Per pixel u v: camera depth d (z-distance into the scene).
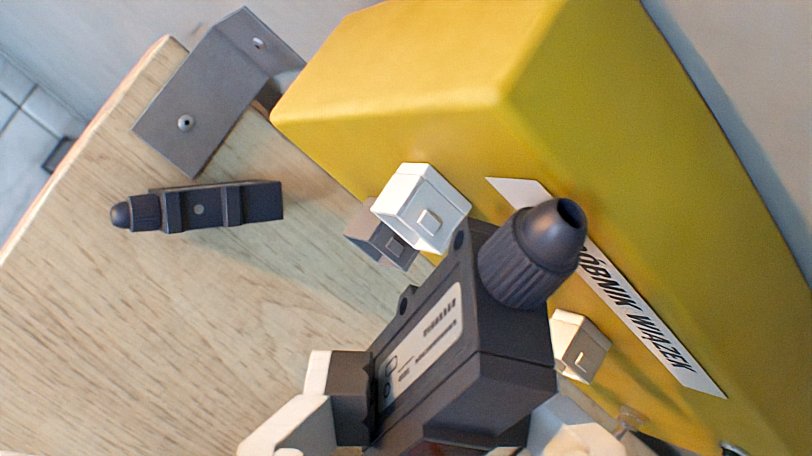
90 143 0.305
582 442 0.136
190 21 0.347
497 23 0.144
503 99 0.129
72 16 0.489
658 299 0.164
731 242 0.176
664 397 0.241
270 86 0.367
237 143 0.345
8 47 0.872
